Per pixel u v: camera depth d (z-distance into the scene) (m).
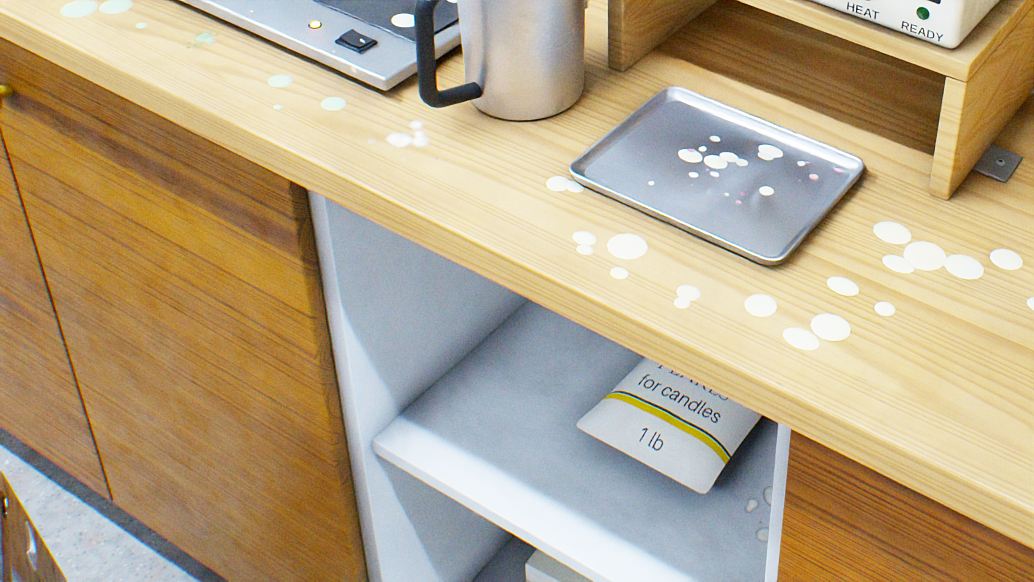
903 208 1.051
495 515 1.271
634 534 1.259
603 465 1.325
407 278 1.300
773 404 0.890
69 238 1.408
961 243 1.019
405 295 1.306
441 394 1.388
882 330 0.932
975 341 0.930
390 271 1.272
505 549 1.650
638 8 1.174
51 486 1.815
